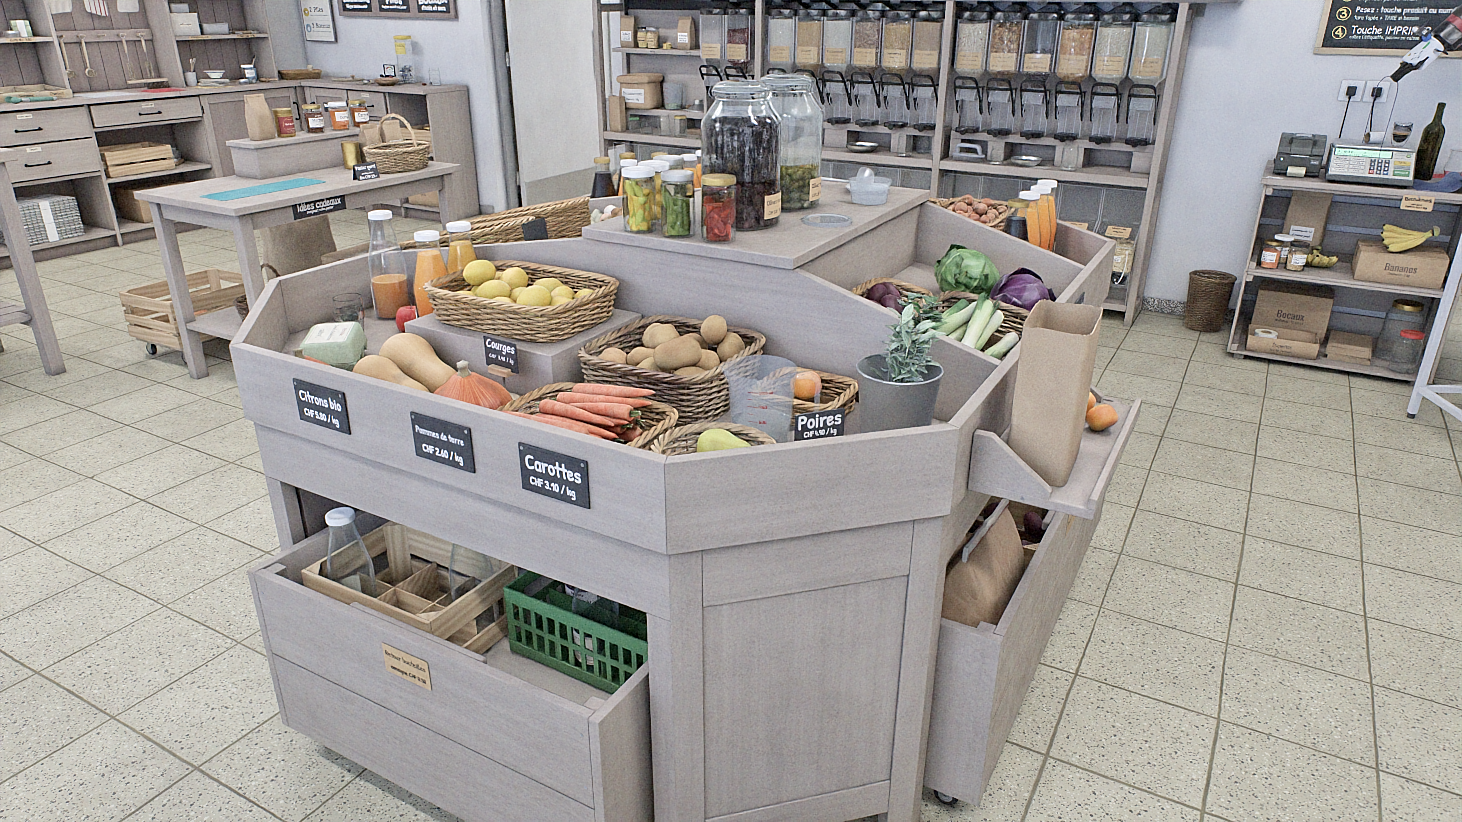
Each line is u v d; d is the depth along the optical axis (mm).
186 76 6263
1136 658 2280
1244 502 2986
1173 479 3126
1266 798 1884
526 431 1435
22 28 5431
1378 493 3045
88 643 2313
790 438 1698
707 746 1562
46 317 3848
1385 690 2180
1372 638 2356
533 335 1852
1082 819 1834
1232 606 2477
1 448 3293
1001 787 1907
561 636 1796
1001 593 1863
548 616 1759
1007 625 1657
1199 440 3402
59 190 5862
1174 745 2016
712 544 1392
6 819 1821
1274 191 4355
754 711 1560
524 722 1526
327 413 1664
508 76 6822
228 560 2653
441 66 6542
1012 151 4856
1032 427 1512
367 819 1825
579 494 1418
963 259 2149
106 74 5961
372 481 1696
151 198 3550
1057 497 1493
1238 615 2441
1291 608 2470
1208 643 2335
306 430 1722
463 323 1926
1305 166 3881
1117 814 1845
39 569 2607
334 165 4125
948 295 2068
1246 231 4466
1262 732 2053
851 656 1571
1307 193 4149
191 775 1925
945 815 1841
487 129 6532
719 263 1896
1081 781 1922
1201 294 4436
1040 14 4296
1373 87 4022
